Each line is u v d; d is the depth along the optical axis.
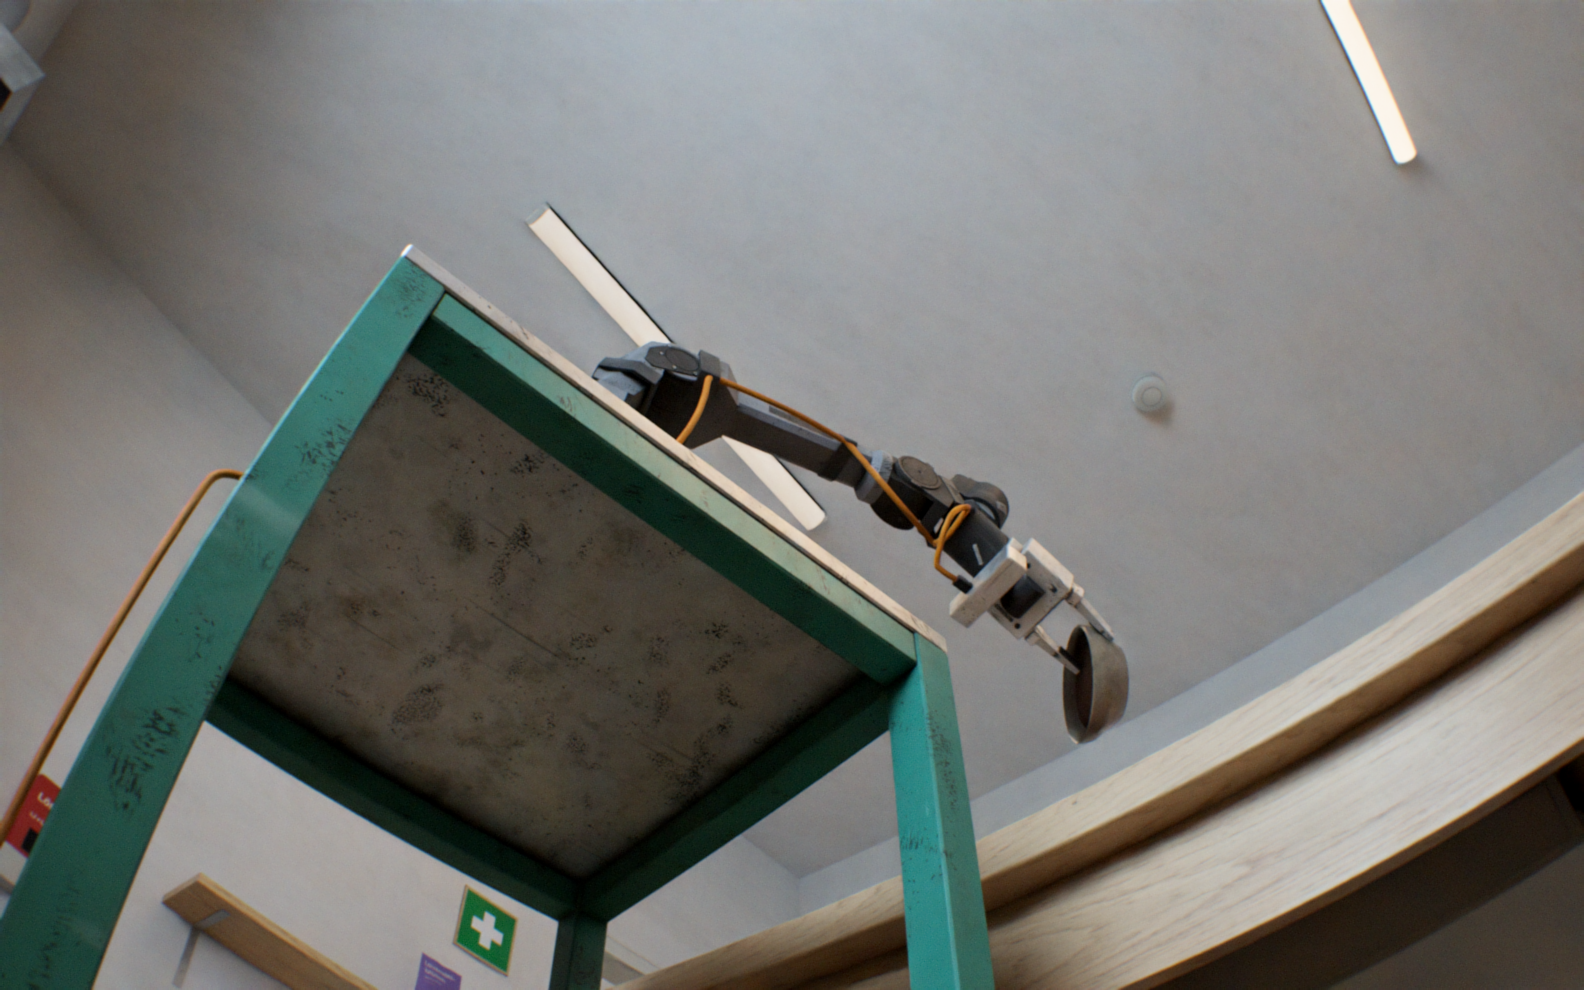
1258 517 3.205
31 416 2.186
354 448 0.610
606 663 0.706
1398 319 2.798
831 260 2.740
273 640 0.699
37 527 2.079
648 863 0.786
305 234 2.657
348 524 0.642
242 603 0.336
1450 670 0.647
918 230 2.691
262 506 0.369
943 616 3.418
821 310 2.820
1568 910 0.690
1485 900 0.662
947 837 0.560
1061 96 2.478
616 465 0.583
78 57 2.294
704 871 3.723
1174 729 3.557
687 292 2.788
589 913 0.827
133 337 2.624
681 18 2.374
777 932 0.848
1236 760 0.689
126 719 0.274
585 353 2.886
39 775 1.756
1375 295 2.758
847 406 2.986
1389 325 2.811
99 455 2.349
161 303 2.750
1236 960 0.785
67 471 2.231
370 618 0.686
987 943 0.520
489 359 0.546
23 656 1.897
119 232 2.611
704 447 3.059
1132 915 0.696
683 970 0.881
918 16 2.372
